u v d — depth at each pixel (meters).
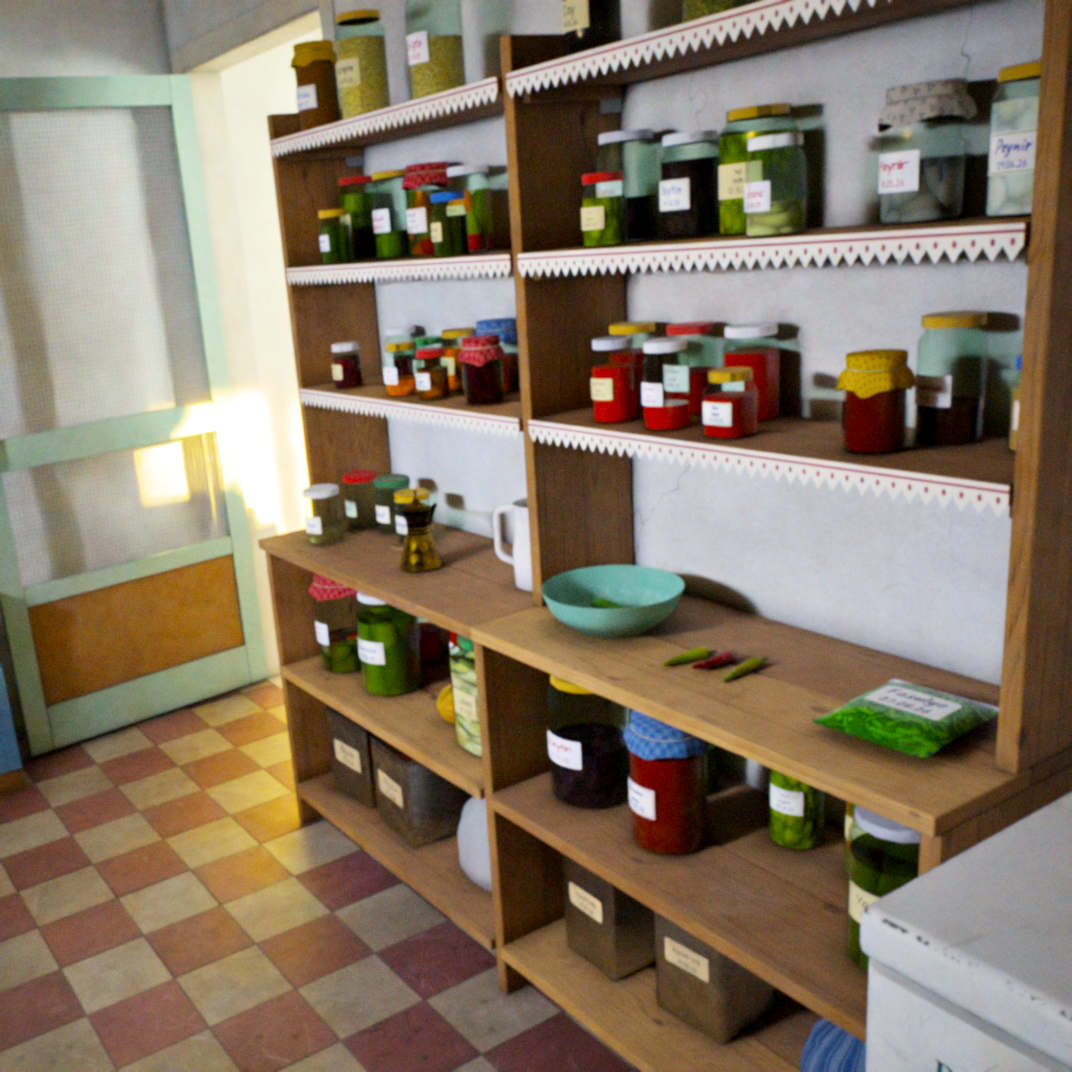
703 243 1.608
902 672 1.708
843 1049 1.686
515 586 2.298
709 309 1.948
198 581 3.895
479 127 2.375
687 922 1.745
